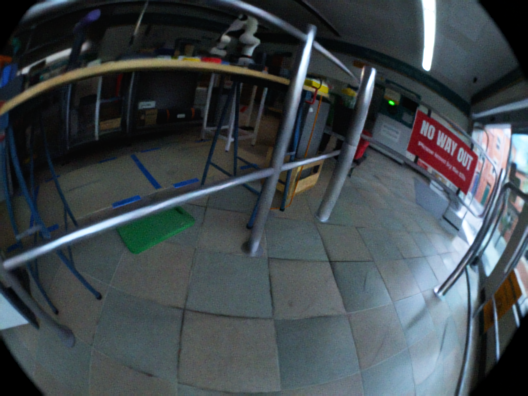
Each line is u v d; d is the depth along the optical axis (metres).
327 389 0.392
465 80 1.618
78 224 0.770
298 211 1.375
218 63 0.502
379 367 0.441
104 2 1.207
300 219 1.301
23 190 0.182
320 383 0.425
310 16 3.669
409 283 0.905
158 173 1.405
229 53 6.179
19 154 0.693
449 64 1.734
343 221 1.382
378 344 0.561
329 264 0.999
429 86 3.128
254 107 5.283
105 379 0.212
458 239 1.543
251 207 1.304
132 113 1.581
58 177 1.002
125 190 1.140
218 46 1.909
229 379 0.426
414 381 0.259
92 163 1.313
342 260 1.038
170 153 1.737
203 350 0.510
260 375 0.458
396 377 0.347
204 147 2.003
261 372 0.470
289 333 0.634
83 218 0.822
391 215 1.635
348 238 1.221
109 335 0.405
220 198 1.315
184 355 0.470
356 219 1.442
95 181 1.123
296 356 0.542
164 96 2.296
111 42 2.922
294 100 0.635
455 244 1.416
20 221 0.459
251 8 0.321
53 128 1.946
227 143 1.951
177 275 0.764
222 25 5.155
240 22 1.613
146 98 2.112
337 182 1.201
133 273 0.694
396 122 3.692
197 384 0.377
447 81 2.546
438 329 0.519
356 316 0.717
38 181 0.848
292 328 0.656
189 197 0.516
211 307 0.679
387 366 0.431
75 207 0.853
